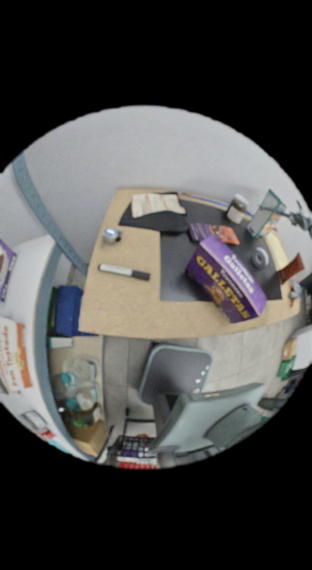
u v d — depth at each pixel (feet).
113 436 1.997
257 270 1.111
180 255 1.149
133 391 2.978
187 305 1.005
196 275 0.986
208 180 1.247
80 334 1.791
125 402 2.815
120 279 1.080
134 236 1.227
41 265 0.908
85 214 2.113
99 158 0.976
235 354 3.216
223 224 1.325
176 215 1.191
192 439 0.330
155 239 1.212
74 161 0.895
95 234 2.740
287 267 0.852
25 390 0.462
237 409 0.402
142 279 1.078
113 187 1.580
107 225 1.291
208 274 0.847
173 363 2.542
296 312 0.870
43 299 0.914
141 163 1.145
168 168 1.200
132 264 1.124
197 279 1.008
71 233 2.619
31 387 0.510
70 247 1.300
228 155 0.585
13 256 0.902
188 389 2.275
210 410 0.482
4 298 0.777
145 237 1.221
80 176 1.238
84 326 0.954
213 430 0.318
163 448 0.286
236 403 0.457
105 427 1.664
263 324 0.905
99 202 1.868
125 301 1.021
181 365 2.516
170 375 2.441
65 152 0.624
